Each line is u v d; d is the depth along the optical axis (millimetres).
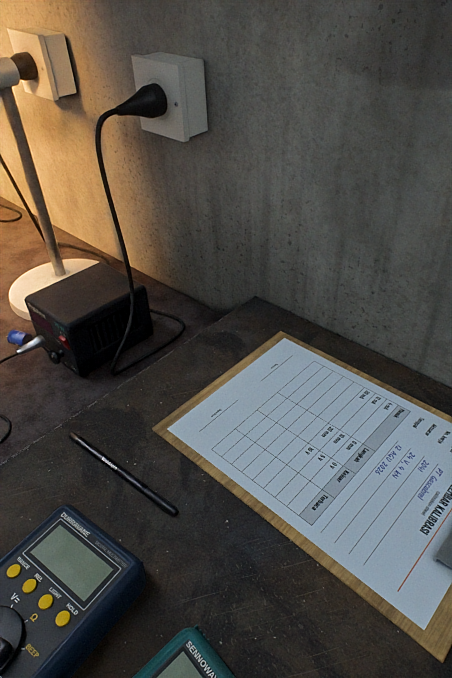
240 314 731
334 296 672
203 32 619
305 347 664
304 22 528
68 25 786
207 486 508
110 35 733
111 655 397
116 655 397
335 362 640
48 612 387
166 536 469
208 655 357
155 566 448
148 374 638
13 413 692
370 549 450
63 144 960
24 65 784
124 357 773
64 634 375
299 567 443
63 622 378
